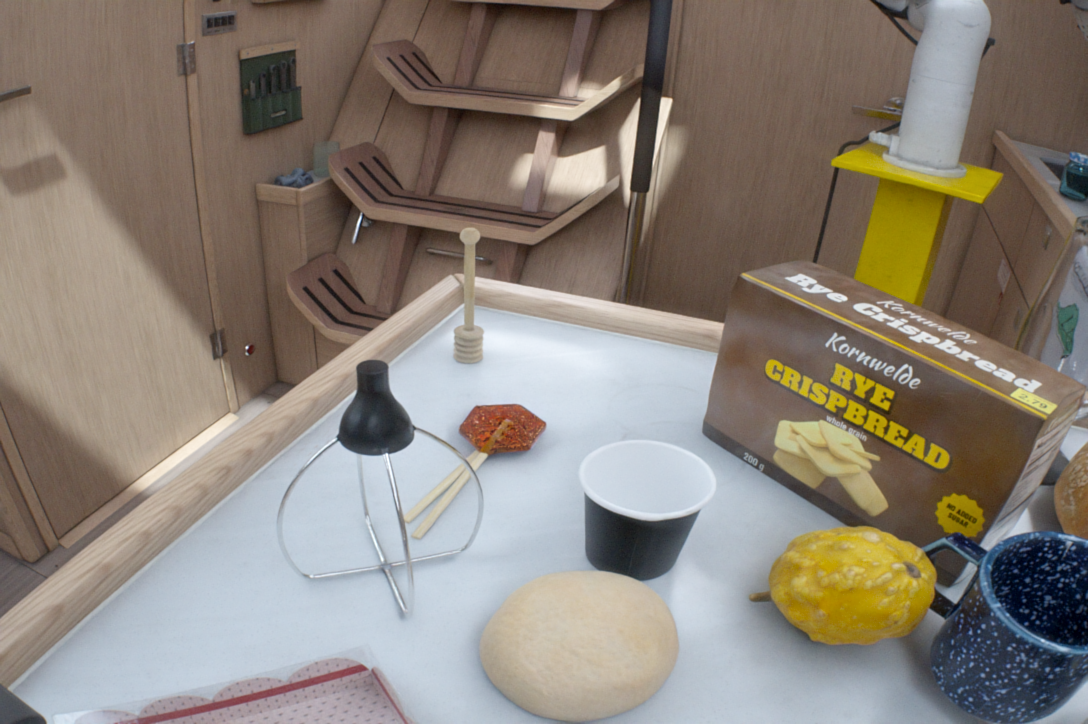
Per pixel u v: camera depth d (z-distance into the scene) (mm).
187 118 1536
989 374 346
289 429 461
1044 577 315
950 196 1104
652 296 2159
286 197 1801
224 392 1913
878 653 334
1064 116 1534
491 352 585
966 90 1000
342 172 1827
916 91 1034
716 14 1725
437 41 1996
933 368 352
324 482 438
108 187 1396
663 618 315
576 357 584
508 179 1887
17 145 1163
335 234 1962
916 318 399
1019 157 1346
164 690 295
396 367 558
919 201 1093
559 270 1824
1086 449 406
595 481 392
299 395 484
